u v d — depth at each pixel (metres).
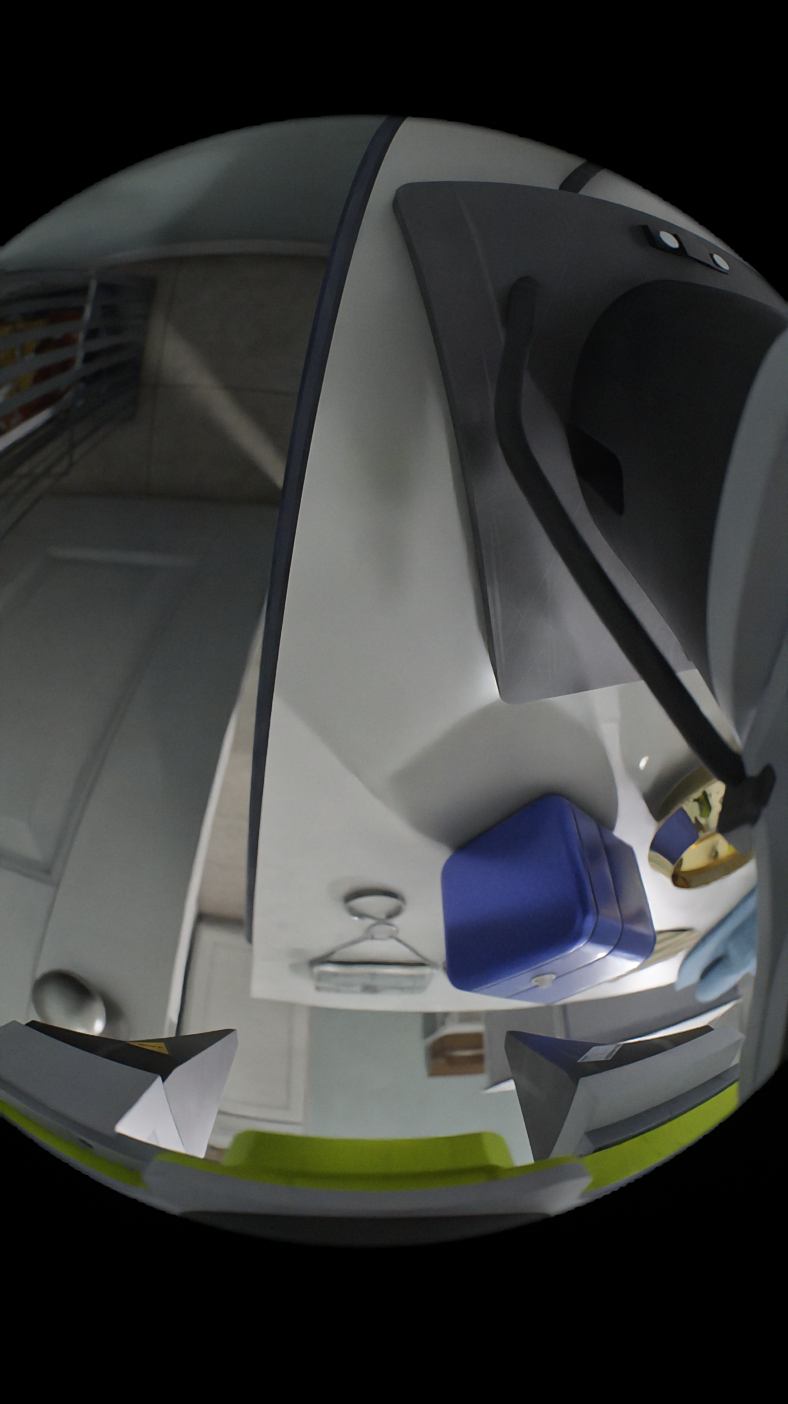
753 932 0.285
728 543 0.051
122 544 0.805
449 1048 1.793
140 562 0.784
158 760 0.492
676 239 0.056
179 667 0.600
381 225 0.083
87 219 0.221
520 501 0.113
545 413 0.100
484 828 0.213
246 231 0.485
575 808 0.189
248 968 1.853
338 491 0.129
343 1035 2.008
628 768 0.191
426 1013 2.157
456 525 0.134
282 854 0.226
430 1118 1.690
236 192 0.254
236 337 0.786
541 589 0.127
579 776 0.194
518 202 0.065
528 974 0.162
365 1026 2.063
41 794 0.432
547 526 0.080
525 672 0.143
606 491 0.097
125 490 0.971
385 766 0.189
